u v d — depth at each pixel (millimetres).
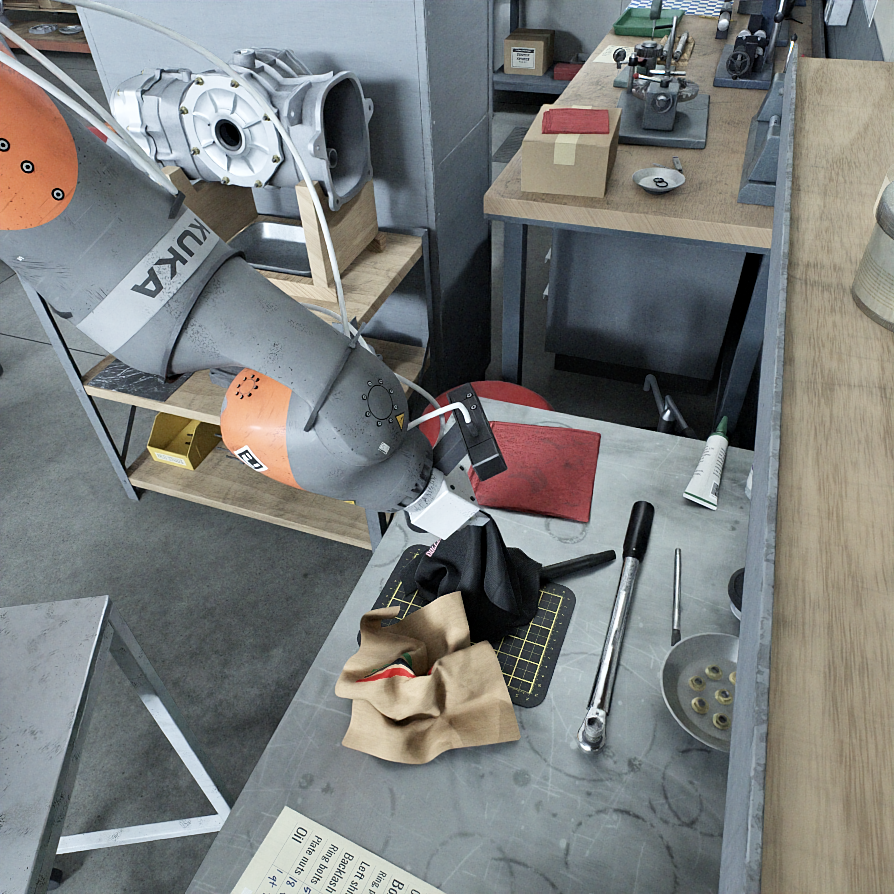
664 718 789
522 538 985
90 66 6026
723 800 724
